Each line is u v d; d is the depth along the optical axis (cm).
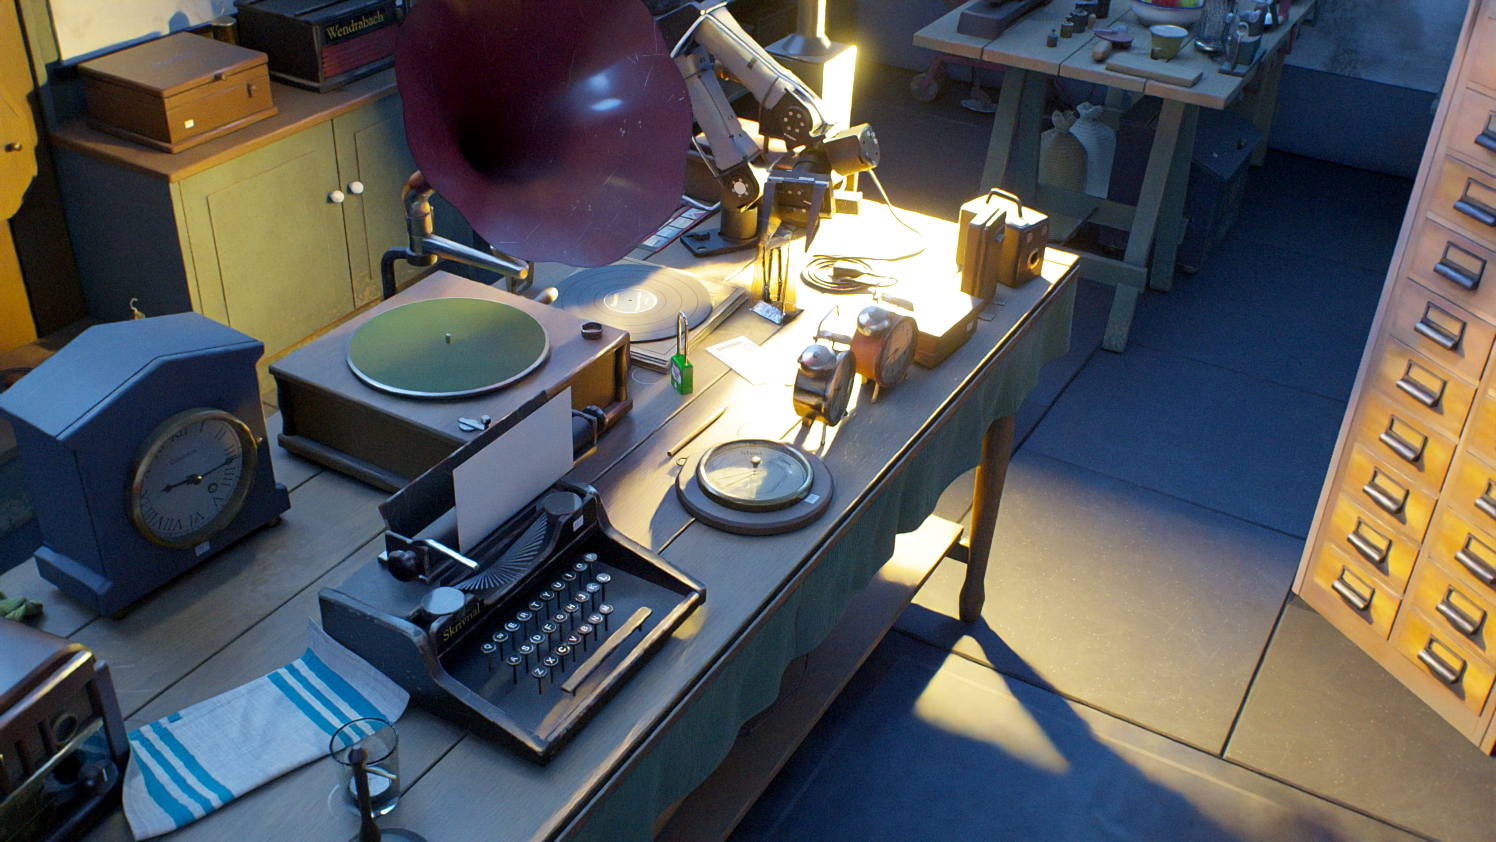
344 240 344.8
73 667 126.0
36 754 125.7
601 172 169.4
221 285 315.3
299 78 335.9
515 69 168.7
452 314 189.7
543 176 170.5
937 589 289.1
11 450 285.7
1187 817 240.8
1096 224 442.1
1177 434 342.2
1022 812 240.3
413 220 190.3
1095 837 236.4
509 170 173.8
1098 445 336.7
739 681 164.3
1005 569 295.5
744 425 196.2
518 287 227.6
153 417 151.6
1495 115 228.8
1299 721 261.4
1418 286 249.5
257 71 314.0
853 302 227.9
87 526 151.8
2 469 286.3
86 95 307.1
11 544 289.3
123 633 156.0
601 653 150.5
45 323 322.1
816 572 175.6
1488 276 236.2
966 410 212.2
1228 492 322.5
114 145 303.6
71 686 126.2
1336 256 429.7
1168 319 391.2
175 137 300.2
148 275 312.9
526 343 184.1
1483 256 236.4
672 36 227.3
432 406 172.8
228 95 309.0
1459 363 244.8
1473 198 236.0
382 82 342.2
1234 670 272.4
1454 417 247.9
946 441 207.7
